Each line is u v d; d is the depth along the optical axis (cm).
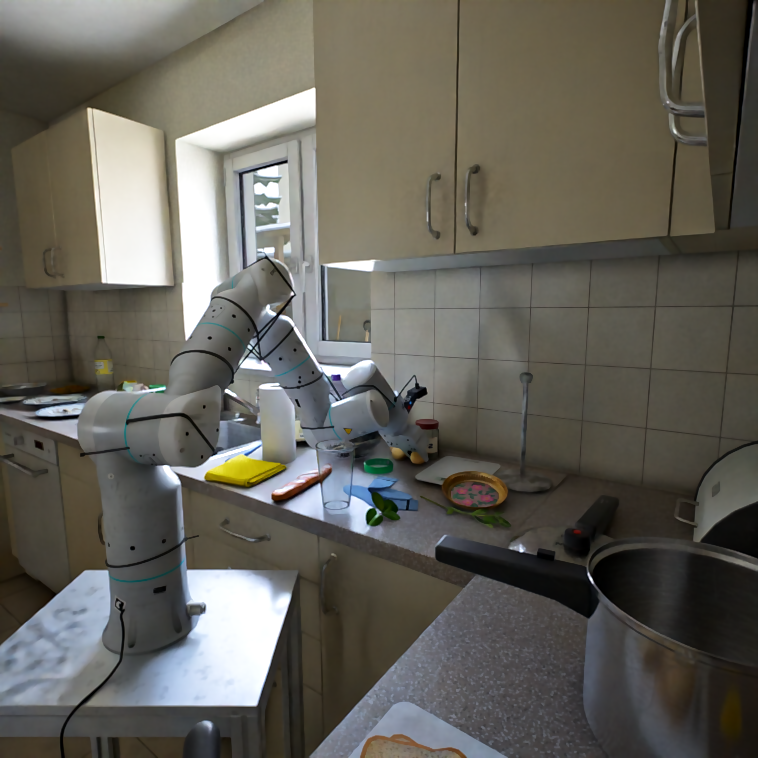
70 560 195.3
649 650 42.6
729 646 56.3
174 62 210.7
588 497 113.8
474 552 58.0
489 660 61.1
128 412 75.4
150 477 79.8
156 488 79.2
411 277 152.7
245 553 125.2
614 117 86.3
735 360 106.8
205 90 200.9
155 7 179.2
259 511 114.1
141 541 77.9
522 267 131.8
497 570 56.3
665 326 113.8
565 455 131.1
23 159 234.1
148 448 74.0
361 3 113.8
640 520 101.3
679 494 115.3
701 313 109.4
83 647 80.4
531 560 56.0
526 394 120.1
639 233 86.1
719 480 93.4
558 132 92.0
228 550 129.5
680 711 41.1
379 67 113.0
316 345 213.0
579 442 128.5
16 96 252.2
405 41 108.3
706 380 110.3
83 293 285.0
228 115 194.6
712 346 108.9
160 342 242.5
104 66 222.0
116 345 269.2
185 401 75.2
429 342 151.7
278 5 172.4
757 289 103.1
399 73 110.2
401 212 114.2
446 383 149.9
